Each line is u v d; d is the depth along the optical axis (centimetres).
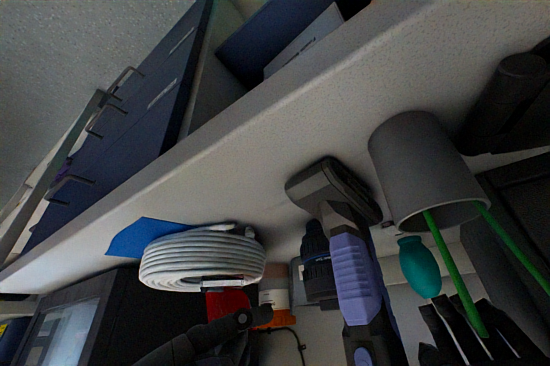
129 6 72.1
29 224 90.7
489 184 21.6
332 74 12.3
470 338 20.9
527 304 18.7
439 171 12.1
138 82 62.5
